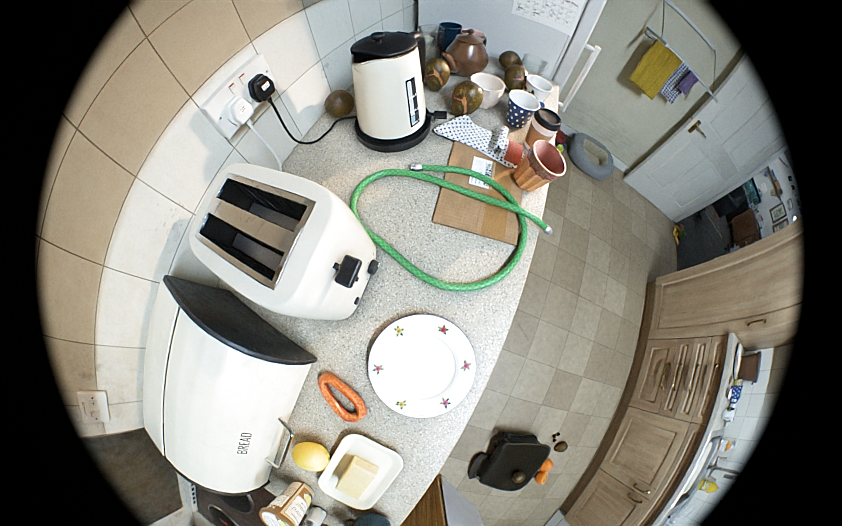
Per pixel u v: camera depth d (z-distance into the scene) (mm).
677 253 1372
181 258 280
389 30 523
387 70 292
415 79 335
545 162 404
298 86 384
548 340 1218
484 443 1058
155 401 151
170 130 169
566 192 1484
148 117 118
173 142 185
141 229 176
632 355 1157
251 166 244
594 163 1521
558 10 328
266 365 257
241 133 317
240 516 213
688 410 435
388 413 337
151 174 167
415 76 329
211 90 204
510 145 467
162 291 202
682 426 411
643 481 408
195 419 173
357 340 370
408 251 411
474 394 347
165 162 186
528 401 1123
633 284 1300
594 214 1443
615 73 877
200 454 159
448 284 383
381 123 399
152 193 181
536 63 558
